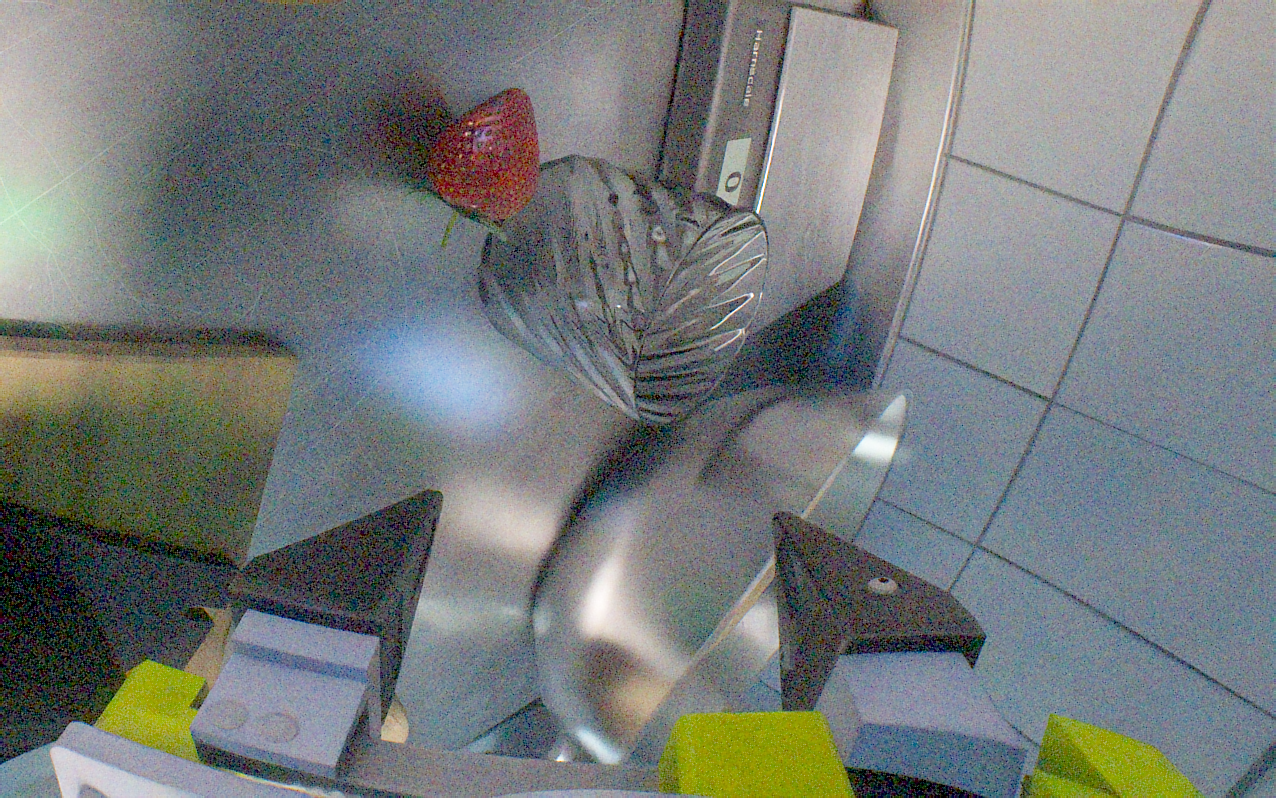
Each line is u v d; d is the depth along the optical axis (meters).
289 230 0.239
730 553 0.313
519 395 0.345
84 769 0.083
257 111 0.221
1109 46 0.368
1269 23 0.314
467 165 0.243
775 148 0.367
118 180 0.198
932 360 0.504
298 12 0.220
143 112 0.198
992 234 0.457
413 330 0.287
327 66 0.231
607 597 0.343
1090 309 0.397
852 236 0.501
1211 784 0.387
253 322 0.240
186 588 0.224
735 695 0.472
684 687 0.482
